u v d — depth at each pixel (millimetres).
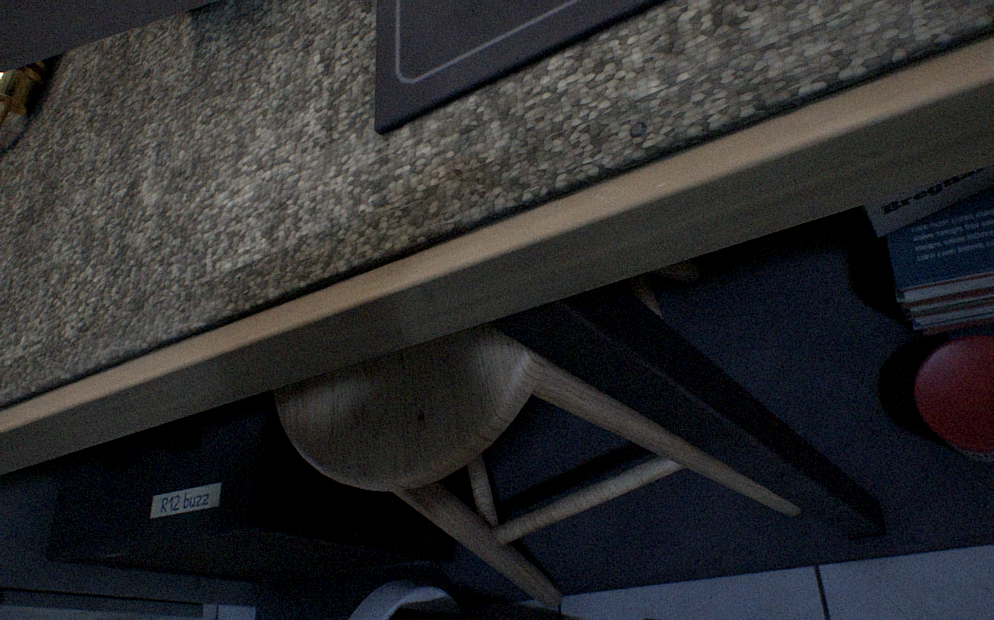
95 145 317
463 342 637
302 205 233
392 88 223
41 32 57
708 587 915
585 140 185
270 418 871
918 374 778
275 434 872
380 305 214
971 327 858
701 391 437
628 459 1014
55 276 298
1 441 299
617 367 381
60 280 295
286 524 854
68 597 1044
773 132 165
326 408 692
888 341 898
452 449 606
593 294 346
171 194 274
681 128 172
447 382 631
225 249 246
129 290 267
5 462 323
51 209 319
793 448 586
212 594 1212
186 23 312
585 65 192
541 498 1061
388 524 988
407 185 212
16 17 51
